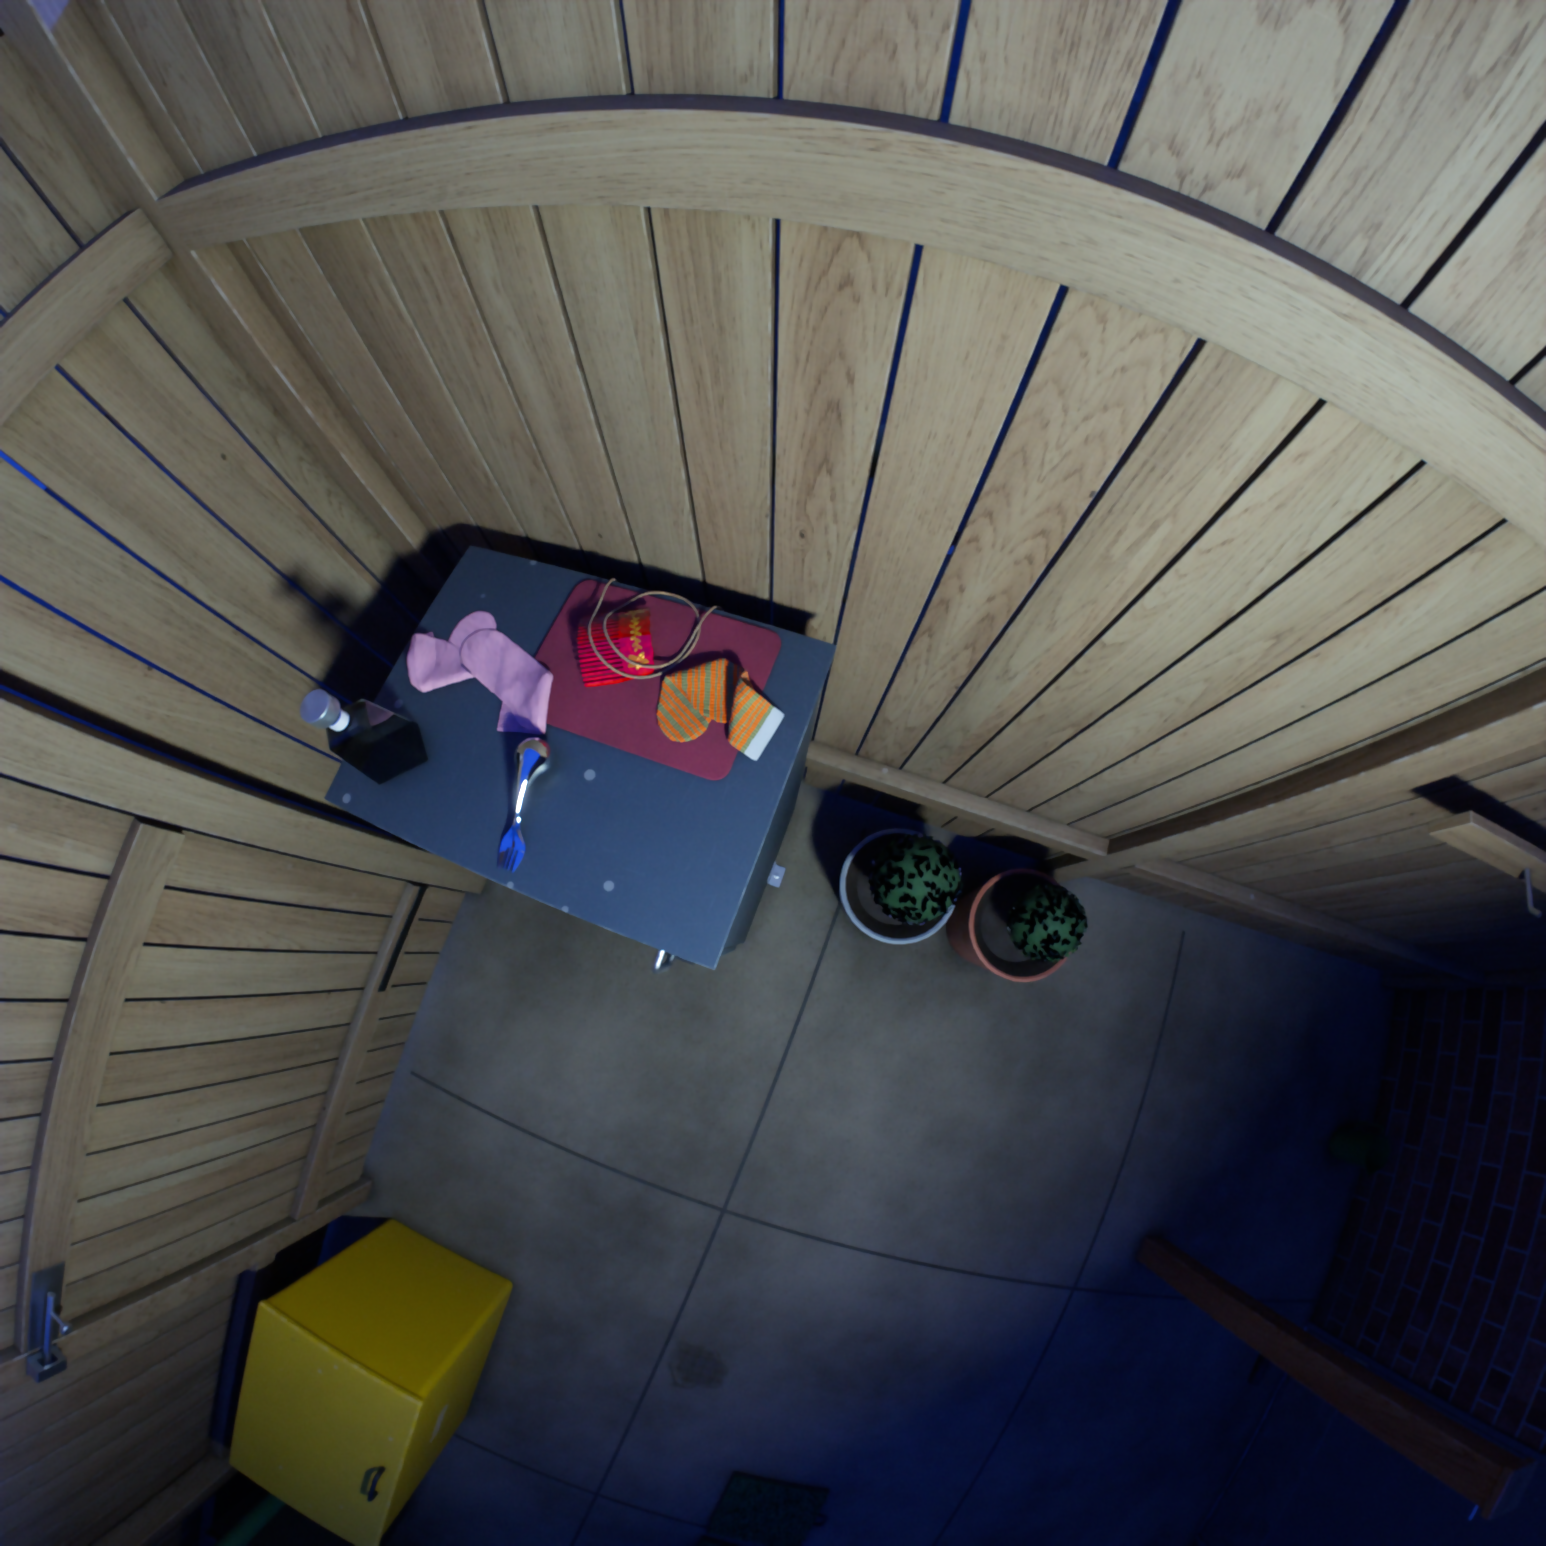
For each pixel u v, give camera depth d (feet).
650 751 2.327
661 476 2.129
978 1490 3.299
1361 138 0.453
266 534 2.313
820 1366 3.898
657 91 0.816
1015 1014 4.982
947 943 5.200
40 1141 1.371
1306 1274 3.862
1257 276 0.707
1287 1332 2.323
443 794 2.277
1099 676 2.346
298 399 1.959
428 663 2.440
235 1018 2.660
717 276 1.261
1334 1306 3.494
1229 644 1.824
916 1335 3.991
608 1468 3.430
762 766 2.321
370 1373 2.399
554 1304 4.067
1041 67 0.603
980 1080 4.796
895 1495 3.325
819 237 1.089
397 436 2.296
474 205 1.037
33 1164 1.327
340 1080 3.683
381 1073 4.369
